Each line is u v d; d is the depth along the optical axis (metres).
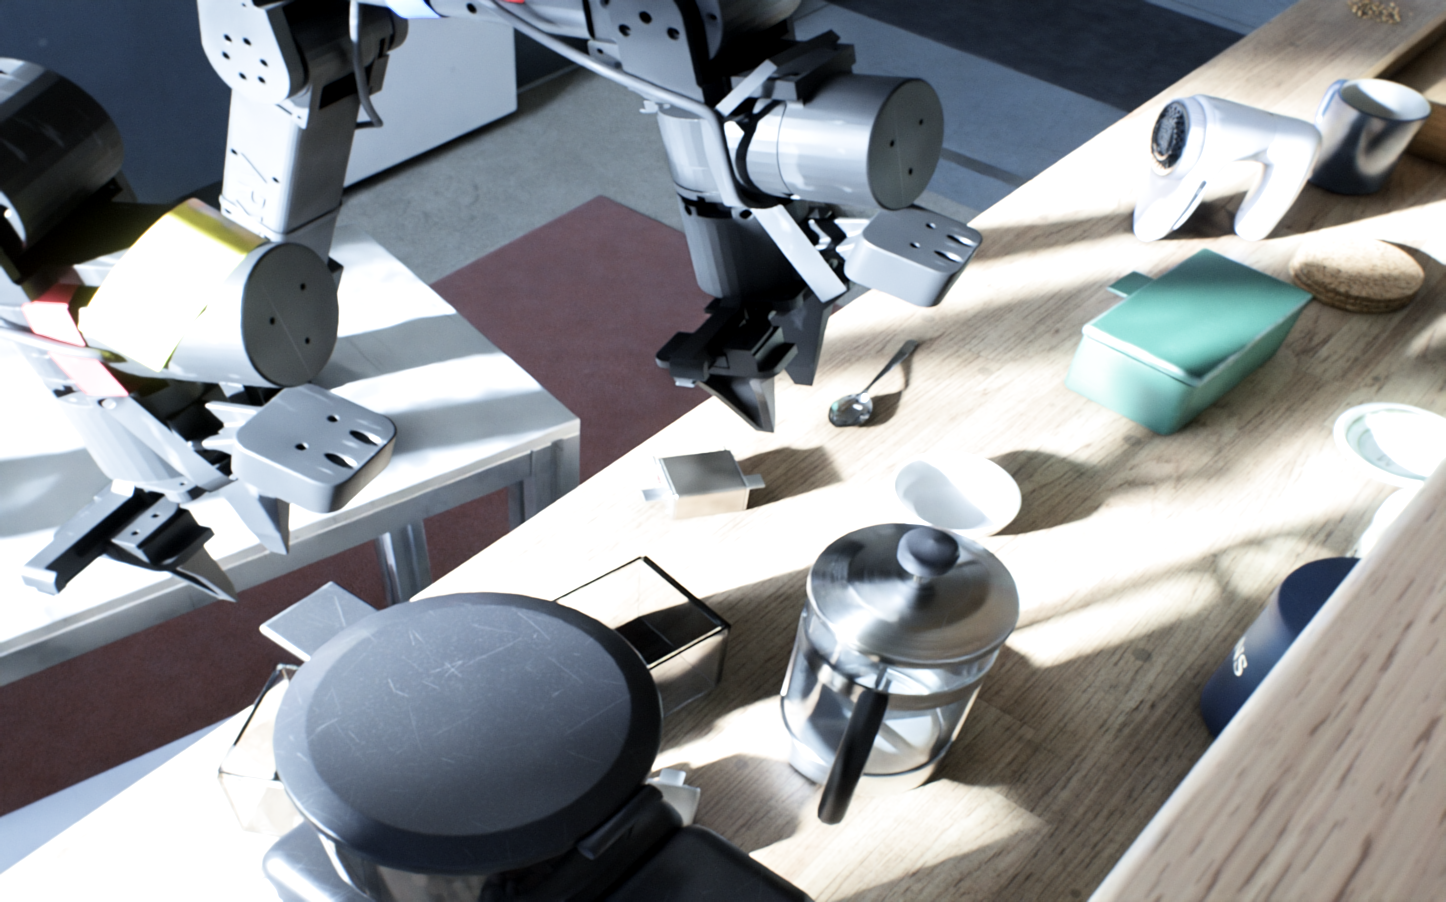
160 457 0.560
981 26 3.293
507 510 2.073
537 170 2.740
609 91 2.973
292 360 0.510
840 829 0.777
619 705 0.464
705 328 0.646
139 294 0.479
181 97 2.224
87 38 2.032
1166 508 0.979
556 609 0.493
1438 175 1.330
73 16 1.992
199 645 1.859
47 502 0.925
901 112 0.565
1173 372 0.986
